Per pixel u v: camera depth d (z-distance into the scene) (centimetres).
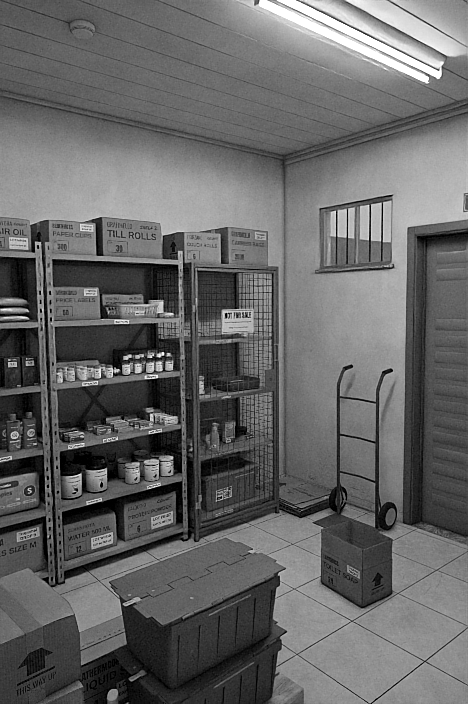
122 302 360.7
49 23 242.6
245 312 384.2
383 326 399.5
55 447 307.8
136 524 352.1
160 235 349.2
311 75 301.3
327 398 446.1
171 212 398.3
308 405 463.2
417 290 378.1
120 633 206.2
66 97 329.0
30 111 330.0
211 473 392.4
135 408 388.7
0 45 262.6
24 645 145.8
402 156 378.6
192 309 354.5
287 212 468.2
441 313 375.3
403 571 325.0
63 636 153.7
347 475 434.7
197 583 188.3
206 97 331.6
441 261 372.4
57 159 342.3
